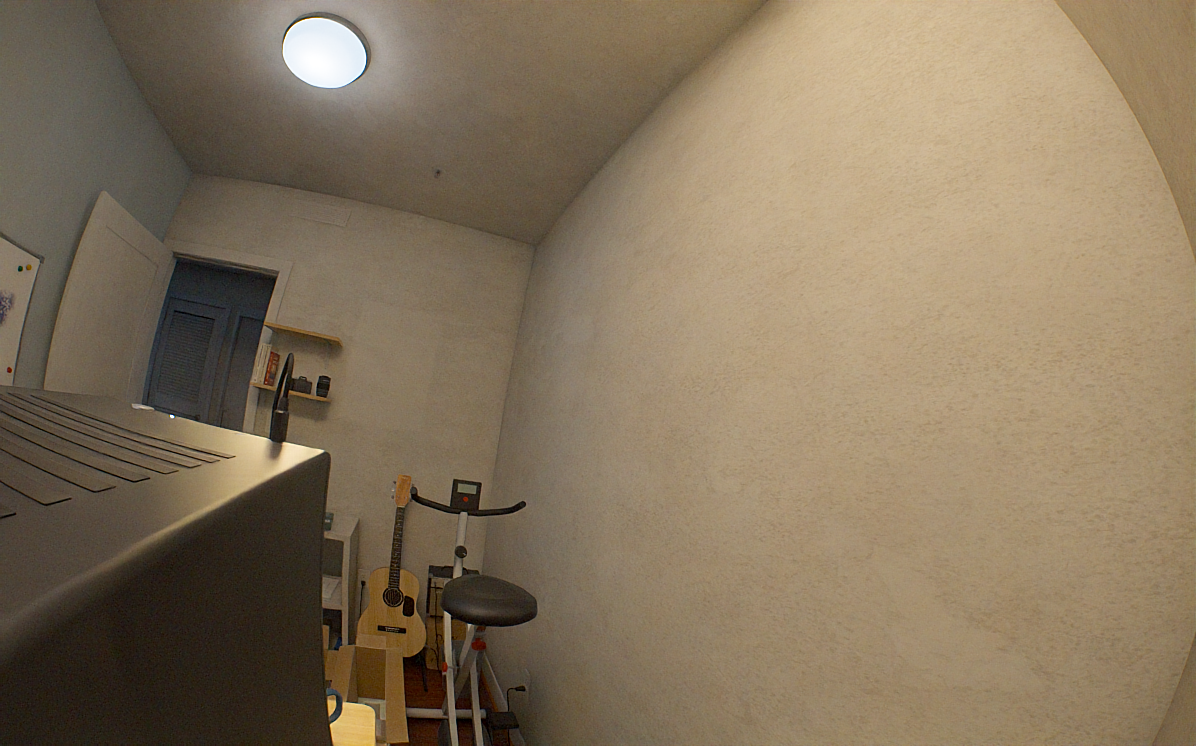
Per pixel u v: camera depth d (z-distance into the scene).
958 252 0.394
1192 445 0.121
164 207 1.424
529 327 2.288
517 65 1.170
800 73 0.678
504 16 0.951
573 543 1.236
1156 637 0.104
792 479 0.589
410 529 2.178
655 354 1.025
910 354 0.449
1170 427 0.148
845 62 0.566
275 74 1.043
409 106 1.367
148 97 0.866
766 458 0.646
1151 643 0.107
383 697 1.314
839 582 0.471
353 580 1.863
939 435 0.396
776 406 0.649
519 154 1.699
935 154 0.419
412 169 1.830
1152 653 0.101
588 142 1.581
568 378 1.550
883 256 0.500
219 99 1.079
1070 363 0.260
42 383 0.686
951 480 0.371
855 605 0.439
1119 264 0.203
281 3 0.717
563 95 1.315
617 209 1.455
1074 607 0.201
